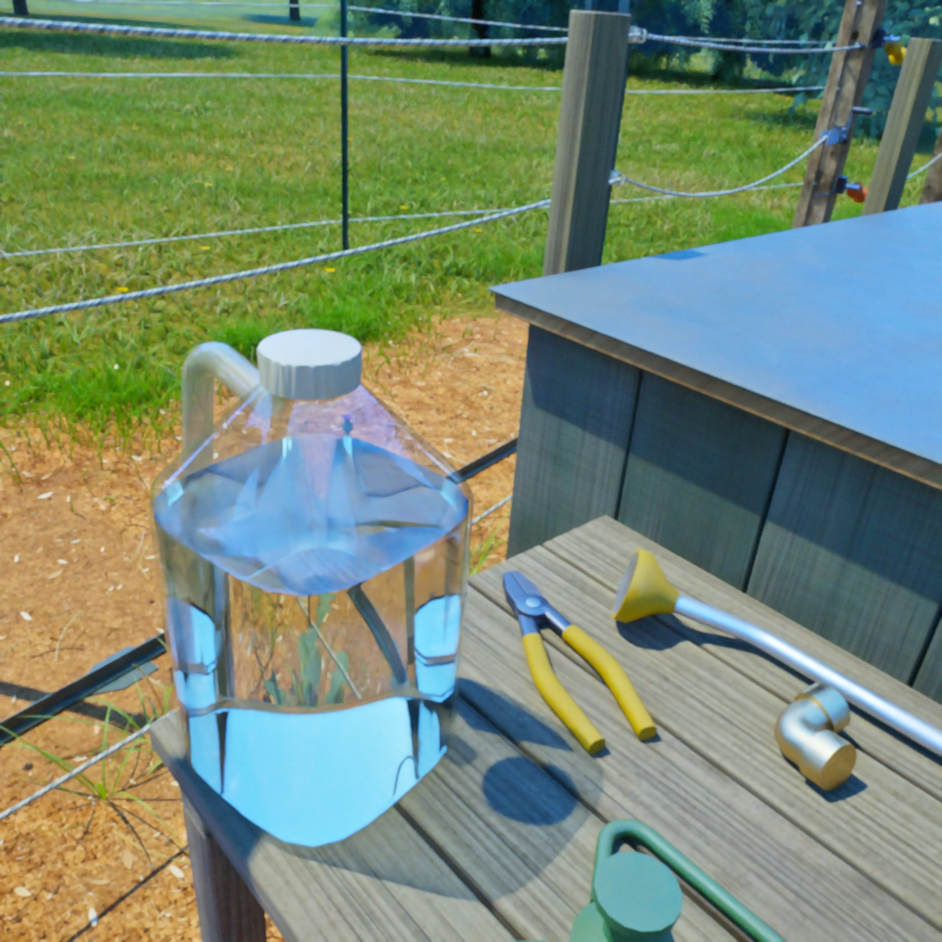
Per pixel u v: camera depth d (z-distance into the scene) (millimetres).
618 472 817
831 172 3186
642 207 6091
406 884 455
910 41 1400
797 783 534
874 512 632
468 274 4343
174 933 1223
